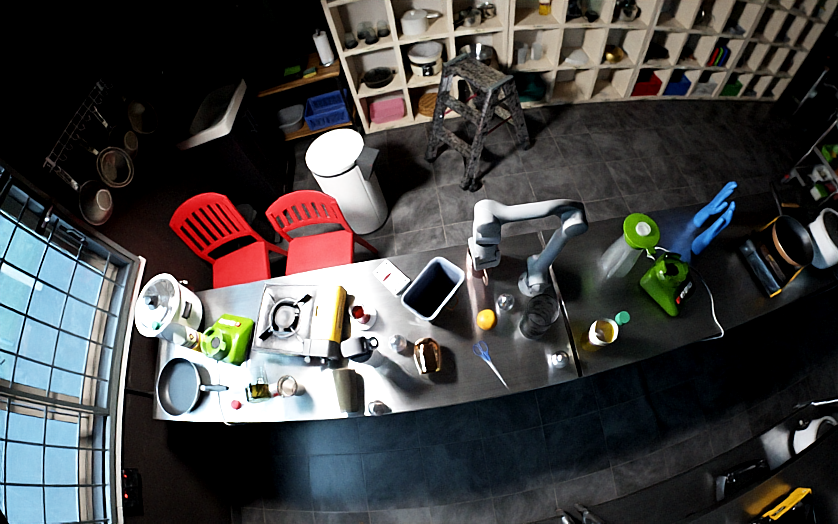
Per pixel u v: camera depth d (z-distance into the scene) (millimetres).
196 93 1877
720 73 2543
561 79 2903
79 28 859
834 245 925
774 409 1469
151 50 1377
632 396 1689
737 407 1536
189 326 1177
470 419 1742
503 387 1077
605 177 2398
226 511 1419
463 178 2327
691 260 1205
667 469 1460
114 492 788
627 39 2399
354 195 1956
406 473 1628
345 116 2574
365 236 2340
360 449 1705
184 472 1246
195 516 1187
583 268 1243
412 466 1645
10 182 612
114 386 980
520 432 1681
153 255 1425
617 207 2269
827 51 1906
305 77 2140
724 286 1135
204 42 1720
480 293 1238
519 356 1119
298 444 1730
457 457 1651
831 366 1481
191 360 1198
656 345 1074
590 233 1308
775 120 2625
